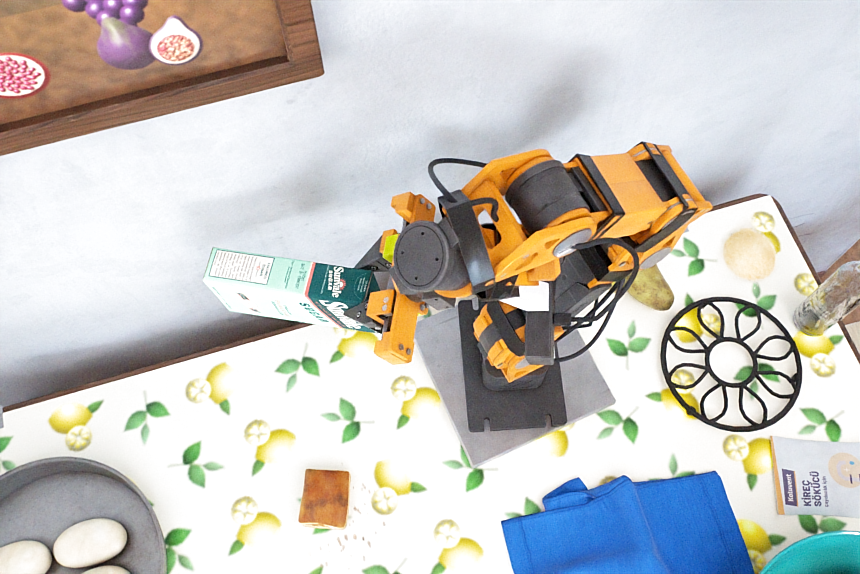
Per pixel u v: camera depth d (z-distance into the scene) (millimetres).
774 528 1011
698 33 874
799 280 1141
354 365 1093
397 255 663
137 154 774
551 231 635
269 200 915
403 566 994
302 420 1064
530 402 1049
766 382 1084
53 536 1006
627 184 723
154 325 1108
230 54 681
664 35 859
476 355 1074
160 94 686
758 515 1017
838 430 1059
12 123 674
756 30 903
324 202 954
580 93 910
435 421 1064
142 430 1059
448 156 946
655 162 758
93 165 769
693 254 1157
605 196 689
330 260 1092
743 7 856
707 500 1014
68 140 728
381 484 1032
